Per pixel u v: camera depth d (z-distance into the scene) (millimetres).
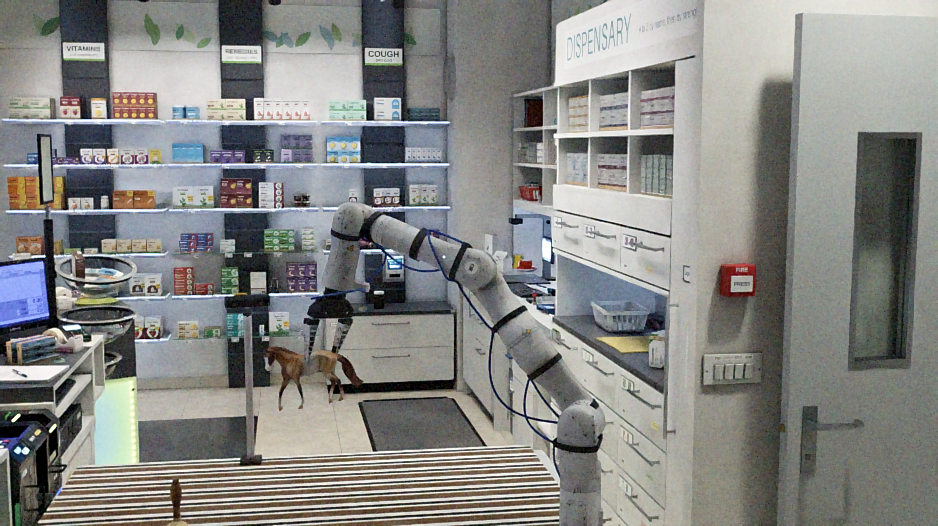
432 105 7589
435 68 7563
